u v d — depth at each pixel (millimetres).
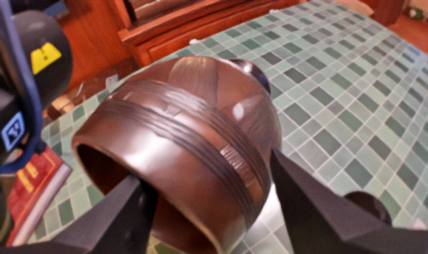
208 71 108
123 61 899
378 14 1304
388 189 258
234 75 115
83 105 452
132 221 66
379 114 340
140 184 74
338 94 381
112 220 55
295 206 70
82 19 700
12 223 94
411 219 221
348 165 295
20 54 55
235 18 713
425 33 1709
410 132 306
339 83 398
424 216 216
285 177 78
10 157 137
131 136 77
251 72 189
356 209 52
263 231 260
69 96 814
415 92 359
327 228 50
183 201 72
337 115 352
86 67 854
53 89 93
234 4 684
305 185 66
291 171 75
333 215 51
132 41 558
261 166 98
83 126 91
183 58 123
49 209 303
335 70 422
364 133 323
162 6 591
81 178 337
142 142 76
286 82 414
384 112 341
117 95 96
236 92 105
